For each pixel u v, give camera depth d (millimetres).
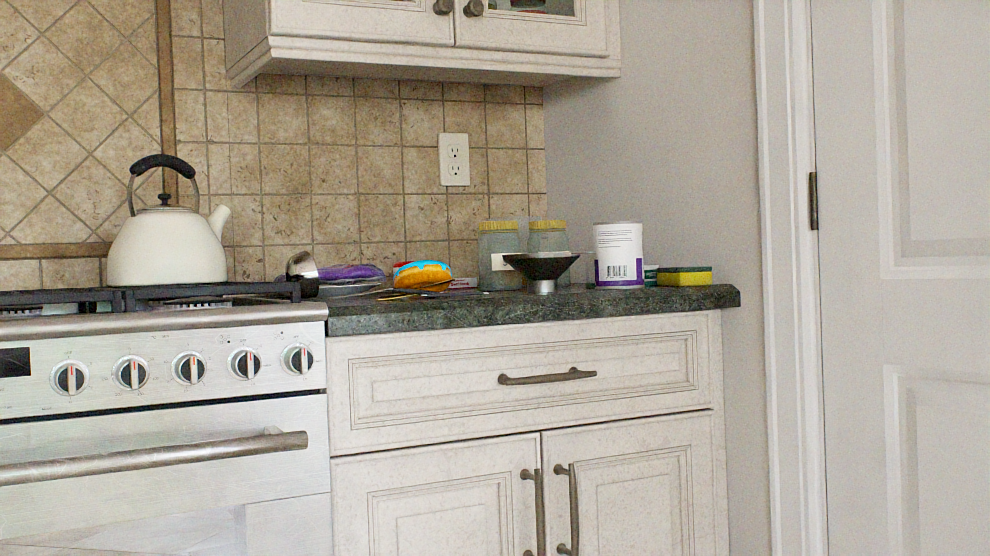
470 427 1530
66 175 1839
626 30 1997
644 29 1944
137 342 1279
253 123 1995
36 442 1219
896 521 1456
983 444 1319
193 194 1944
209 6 1956
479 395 1540
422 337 1493
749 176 1697
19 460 1210
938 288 1369
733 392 1758
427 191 2167
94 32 1861
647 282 1815
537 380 1521
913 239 1404
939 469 1382
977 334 1318
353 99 2093
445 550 1507
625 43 2002
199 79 1947
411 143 2149
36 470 1155
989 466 1313
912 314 1409
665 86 1892
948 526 1373
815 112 1555
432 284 1604
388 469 1469
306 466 1373
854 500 1519
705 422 1735
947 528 1375
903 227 1424
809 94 1567
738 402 1747
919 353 1402
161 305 1687
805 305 1576
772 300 1630
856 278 1497
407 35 1782
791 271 1592
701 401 1731
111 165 1874
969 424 1337
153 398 1288
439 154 2164
